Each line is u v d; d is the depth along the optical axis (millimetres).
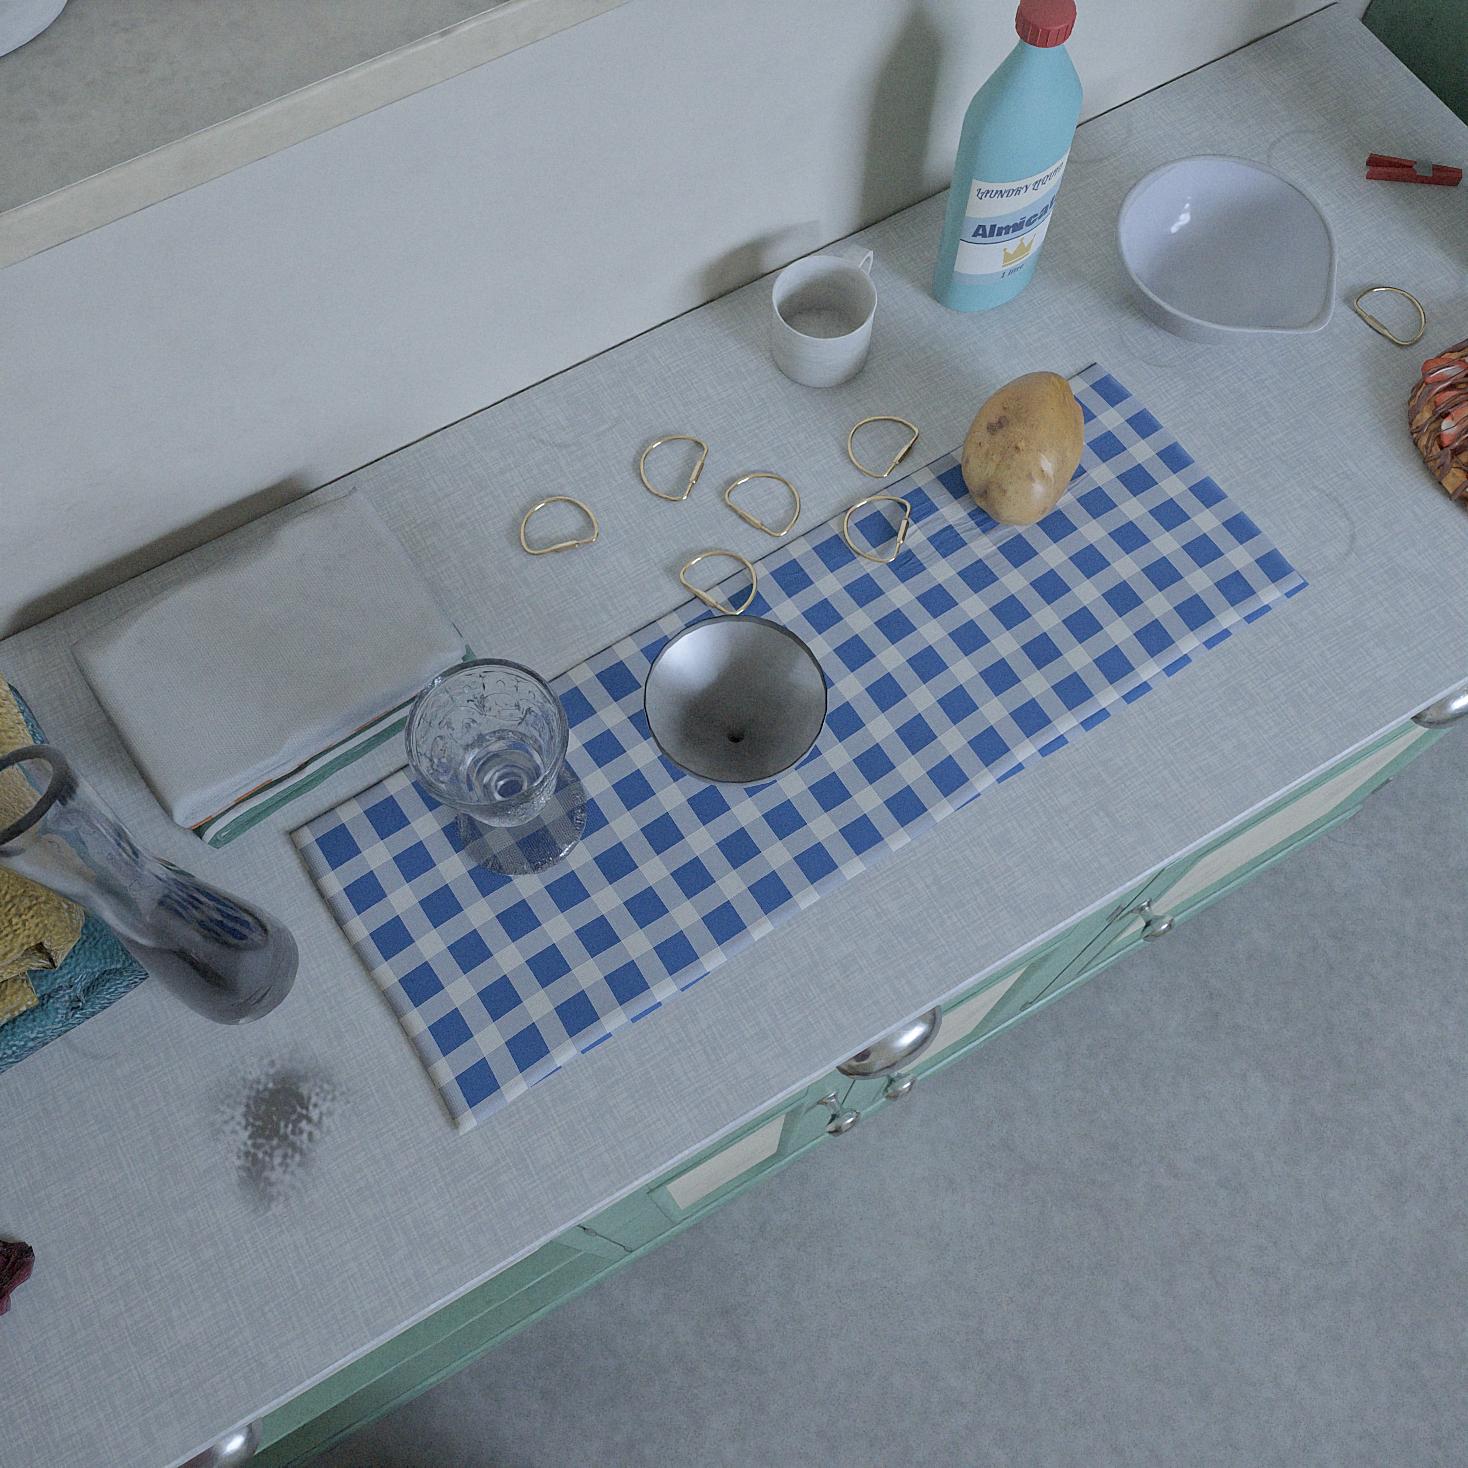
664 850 922
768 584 995
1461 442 1018
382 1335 816
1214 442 1042
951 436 1044
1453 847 1822
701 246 1033
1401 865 1813
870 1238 1645
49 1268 829
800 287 1055
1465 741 1877
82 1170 850
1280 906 1793
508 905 908
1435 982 1757
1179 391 1059
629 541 1011
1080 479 1027
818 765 944
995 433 965
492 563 1004
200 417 909
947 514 1016
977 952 899
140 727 907
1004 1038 1731
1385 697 965
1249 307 1073
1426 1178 1670
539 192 902
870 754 947
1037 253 1059
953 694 964
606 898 910
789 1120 1236
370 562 955
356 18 524
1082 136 1152
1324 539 1011
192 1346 814
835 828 927
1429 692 967
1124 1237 1645
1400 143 1149
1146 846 926
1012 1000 1380
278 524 1016
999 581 996
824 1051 876
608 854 921
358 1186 846
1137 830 930
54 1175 849
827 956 899
